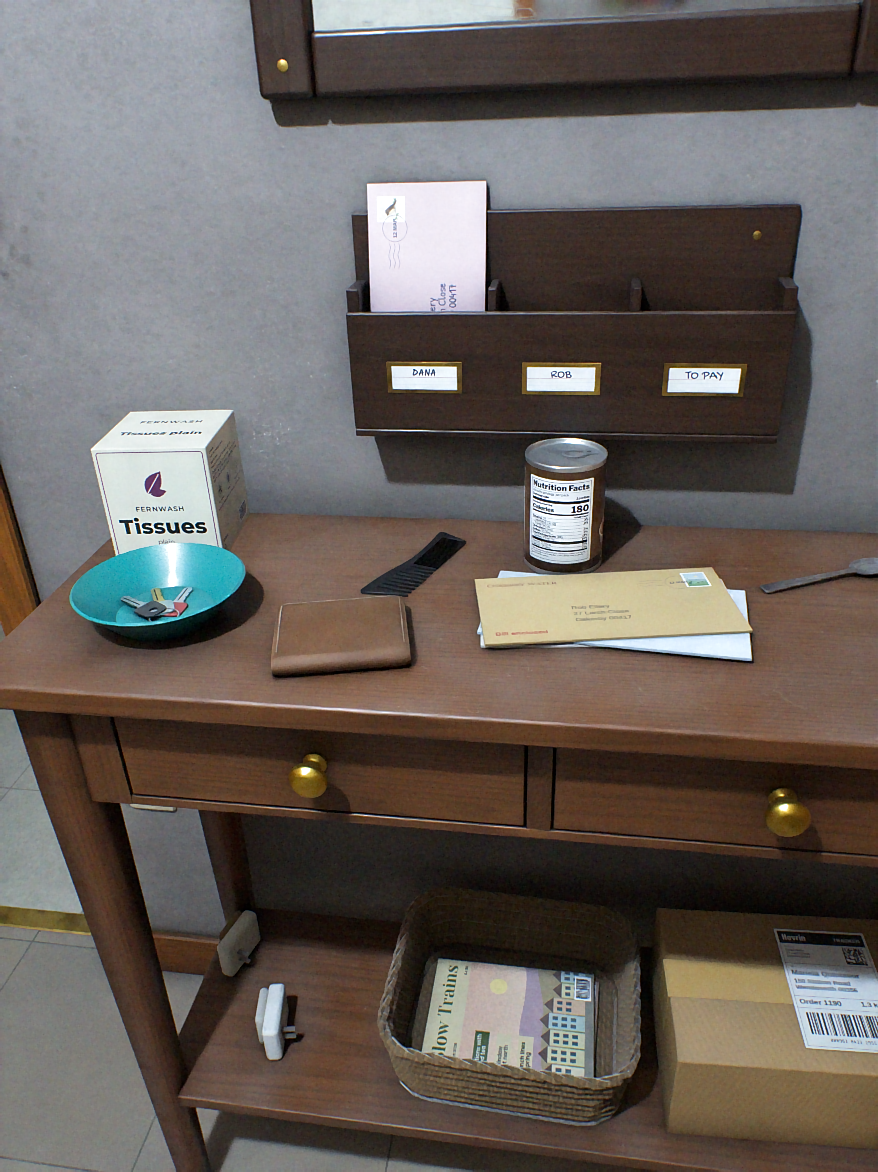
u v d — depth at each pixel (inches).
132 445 33.51
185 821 50.61
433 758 28.62
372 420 34.77
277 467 38.92
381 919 52.13
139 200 34.29
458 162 31.95
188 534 34.89
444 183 32.12
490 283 33.51
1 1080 51.06
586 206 32.02
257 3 29.60
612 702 26.54
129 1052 52.27
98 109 32.92
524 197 32.18
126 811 50.95
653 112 30.29
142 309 36.38
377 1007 44.53
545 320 31.93
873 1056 36.07
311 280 34.77
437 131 31.57
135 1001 37.47
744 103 29.77
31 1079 51.05
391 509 39.07
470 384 33.48
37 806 70.68
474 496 38.18
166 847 51.92
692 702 26.40
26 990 56.15
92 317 36.87
